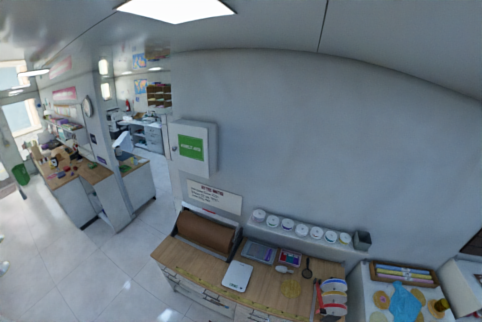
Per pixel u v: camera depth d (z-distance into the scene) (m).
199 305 1.446
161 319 1.238
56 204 2.306
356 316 0.749
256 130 0.968
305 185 0.988
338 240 0.947
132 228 2.261
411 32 0.198
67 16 0.190
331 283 0.856
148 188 2.702
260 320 1.001
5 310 0.694
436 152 0.582
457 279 0.575
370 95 0.653
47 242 1.597
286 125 0.888
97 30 0.315
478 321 0.410
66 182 1.701
